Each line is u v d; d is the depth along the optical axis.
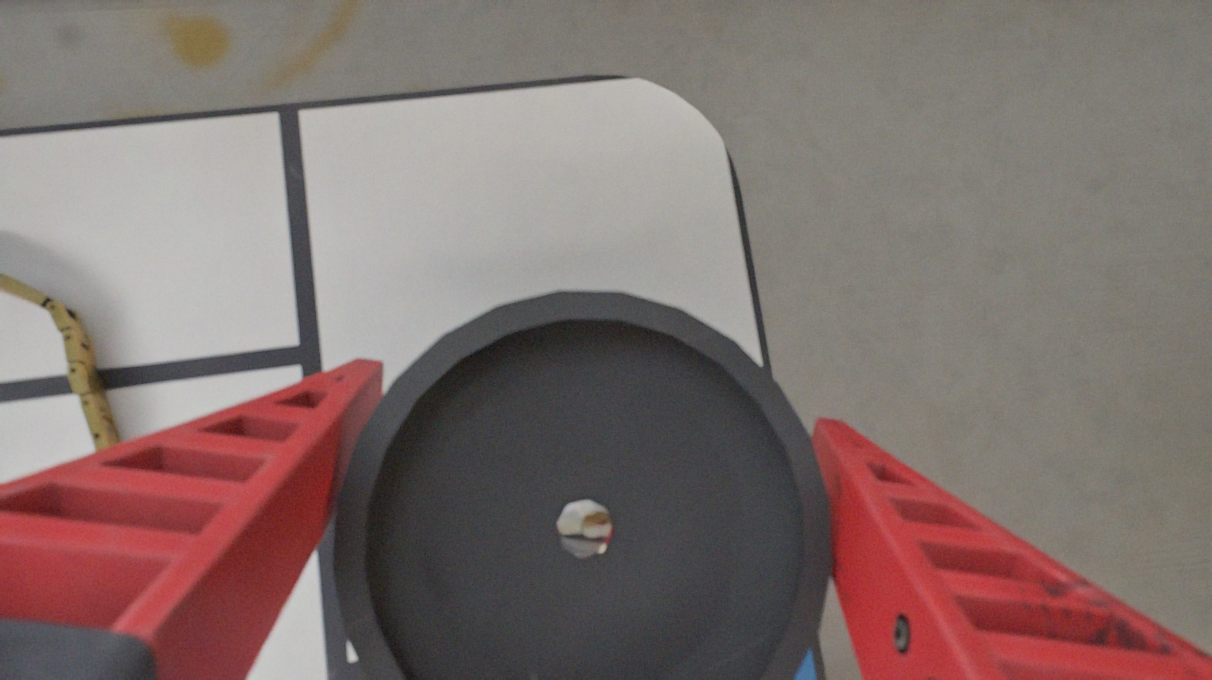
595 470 0.113
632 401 0.115
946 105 0.167
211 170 0.149
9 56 0.154
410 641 0.106
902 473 0.108
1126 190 0.167
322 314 0.147
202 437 0.092
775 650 0.109
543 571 0.110
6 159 0.147
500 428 0.112
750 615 0.111
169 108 0.155
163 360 0.143
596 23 0.164
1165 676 0.074
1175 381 0.161
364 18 0.160
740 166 0.162
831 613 0.149
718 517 0.113
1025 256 0.163
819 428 0.121
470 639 0.108
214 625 0.073
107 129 0.149
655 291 0.152
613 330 0.114
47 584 0.072
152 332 0.144
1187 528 0.157
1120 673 0.074
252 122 0.151
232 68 0.157
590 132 0.156
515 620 0.109
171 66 0.156
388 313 0.148
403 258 0.149
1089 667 0.074
